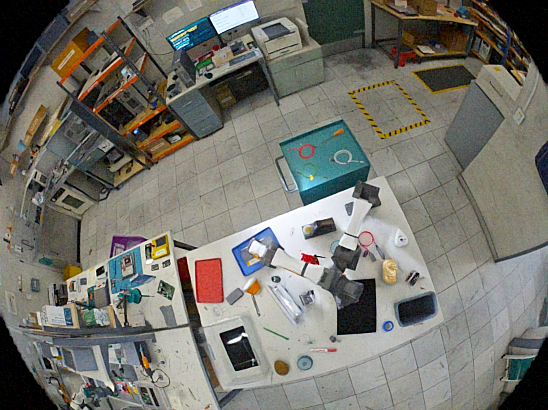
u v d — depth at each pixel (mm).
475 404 908
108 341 861
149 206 2617
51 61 1081
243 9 1687
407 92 2250
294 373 986
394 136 2116
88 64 1542
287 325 1084
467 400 1002
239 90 2649
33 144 1819
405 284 1002
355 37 2463
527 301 1115
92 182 2886
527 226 927
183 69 1749
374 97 2328
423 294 849
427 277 979
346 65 2602
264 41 1852
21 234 1811
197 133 2580
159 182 2697
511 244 1169
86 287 1551
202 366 1133
